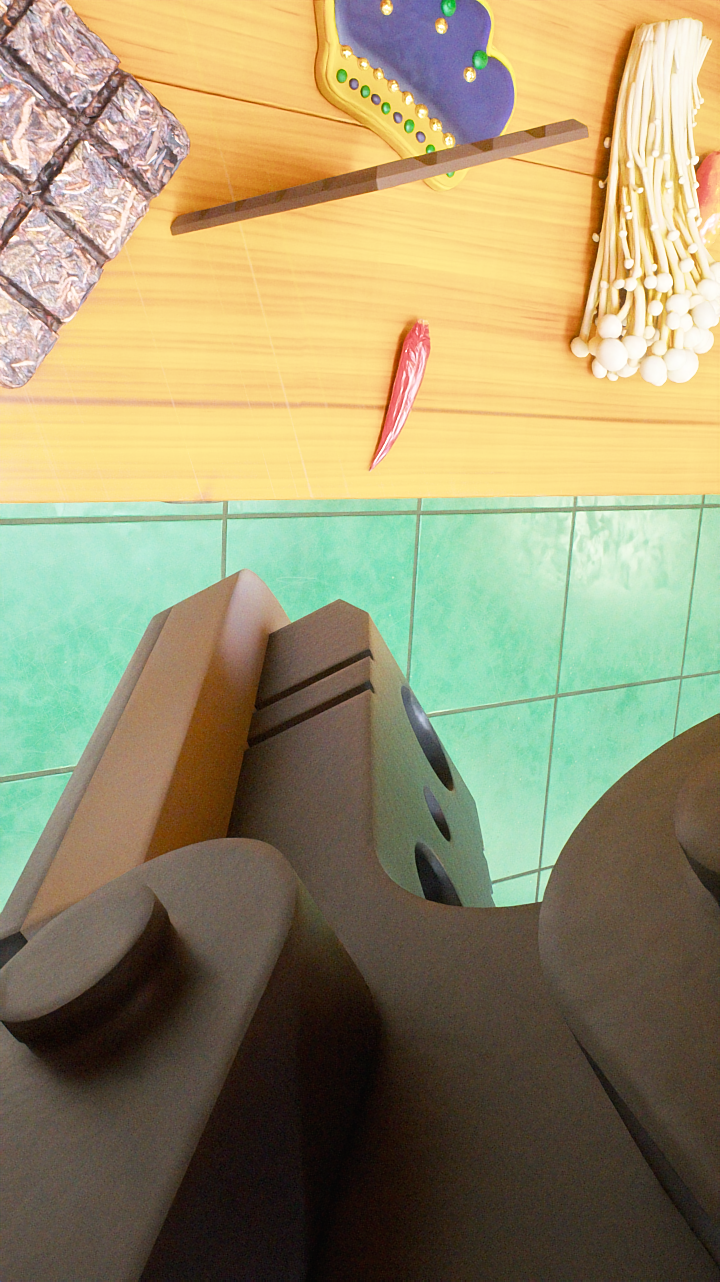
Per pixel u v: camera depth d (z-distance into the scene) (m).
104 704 1.345
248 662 0.060
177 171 0.345
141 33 0.330
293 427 0.388
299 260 0.375
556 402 0.454
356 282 0.389
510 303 0.430
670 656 1.926
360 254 0.388
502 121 0.399
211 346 0.364
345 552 1.496
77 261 0.326
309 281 0.379
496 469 0.444
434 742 0.063
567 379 0.455
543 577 1.713
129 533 1.316
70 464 0.346
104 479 0.353
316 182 0.274
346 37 0.358
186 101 0.342
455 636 1.638
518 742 1.760
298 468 0.392
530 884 1.848
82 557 1.290
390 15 0.365
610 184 0.429
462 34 0.382
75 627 1.303
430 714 1.645
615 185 0.429
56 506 1.260
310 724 0.051
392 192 0.390
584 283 0.449
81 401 0.344
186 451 0.367
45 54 0.308
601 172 0.441
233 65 0.348
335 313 0.387
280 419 0.384
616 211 0.431
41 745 1.311
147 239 0.344
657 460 0.495
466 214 0.409
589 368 0.460
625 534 1.796
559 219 0.434
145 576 1.339
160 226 0.346
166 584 1.357
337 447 0.399
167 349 0.356
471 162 0.263
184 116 0.343
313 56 0.362
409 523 1.546
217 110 0.348
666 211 0.428
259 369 0.375
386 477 0.414
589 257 0.447
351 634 0.059
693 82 0.424
